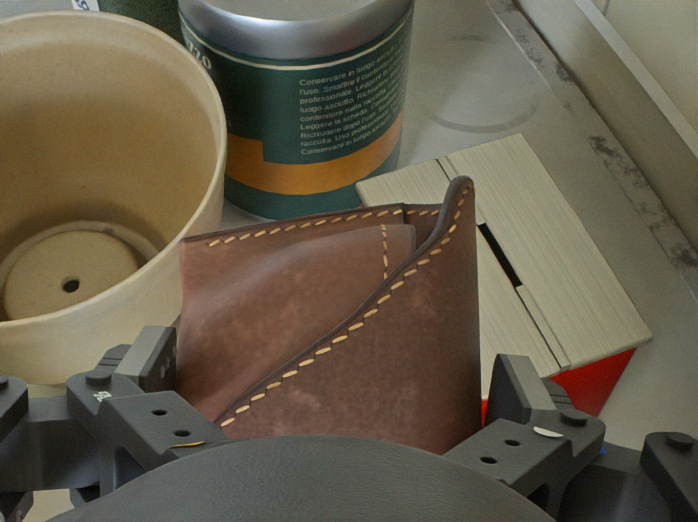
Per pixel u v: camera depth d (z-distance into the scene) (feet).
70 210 1.522
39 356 1.168
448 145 1.549
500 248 1.117
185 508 0.280
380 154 1.409
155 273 1.105
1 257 1.526
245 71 1.223
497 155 1.163
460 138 1.552
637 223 1.455
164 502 0.290
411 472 0.288
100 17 1.255
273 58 1.186
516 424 0.502
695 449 0.524
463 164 1.163
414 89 1.603
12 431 0.573
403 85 1.340
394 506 0.266
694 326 1.378
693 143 1.282
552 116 1.551
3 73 1.346
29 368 1.202
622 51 1.358
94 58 1.322
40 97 1.393
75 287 1.524
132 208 1.485
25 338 1.119
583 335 1.058
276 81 1.221
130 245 1.505
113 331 1.166
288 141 1.324
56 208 1.516
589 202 1.479
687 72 1.240
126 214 1.500
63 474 0.592
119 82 1.347
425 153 1.548
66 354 1.177
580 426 0.547
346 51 1.179
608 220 1.462
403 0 1.148
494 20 1.647
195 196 1.369
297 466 0.288
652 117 1.410
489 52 1.619
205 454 0.313
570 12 1.509
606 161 1.497
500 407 0.655
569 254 1.099
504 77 1.593
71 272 1.462
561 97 1.556
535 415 0.581
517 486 0.445
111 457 0.524
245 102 1.278
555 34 1.583
